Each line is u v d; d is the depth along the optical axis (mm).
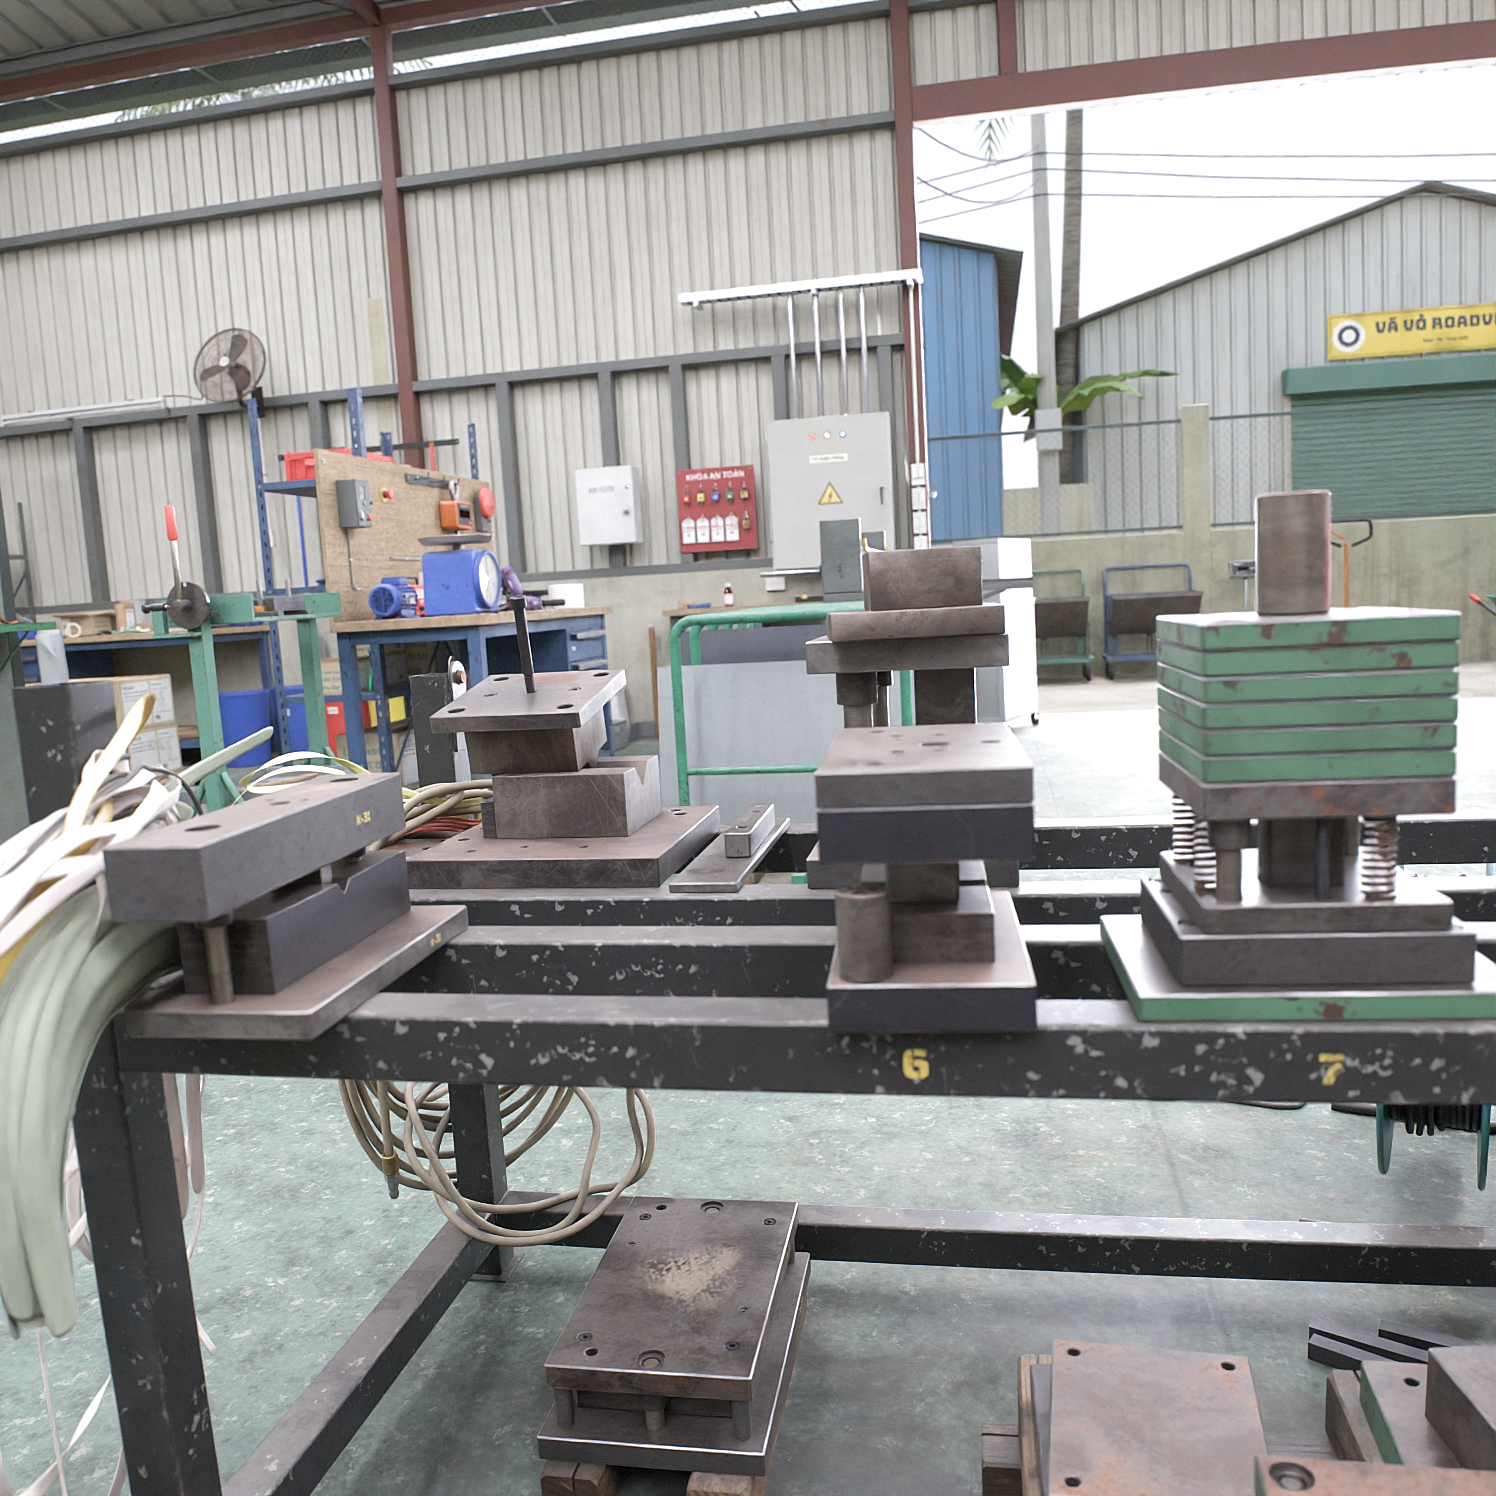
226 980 818
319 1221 1742
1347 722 715
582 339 7485
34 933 789
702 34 6994
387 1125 1421
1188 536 10244
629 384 7470
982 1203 1694
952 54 6844
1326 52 6385
